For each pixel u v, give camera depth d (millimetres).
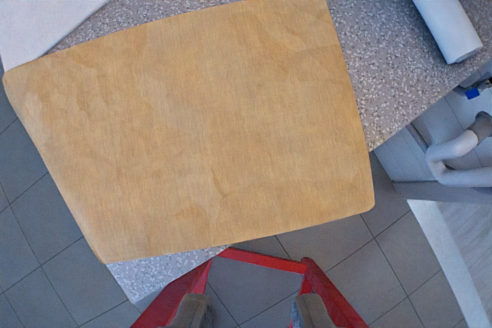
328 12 356
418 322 1179
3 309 1237
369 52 353
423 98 347
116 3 367
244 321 1207
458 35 304
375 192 1226
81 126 355
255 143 348
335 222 1224
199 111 353
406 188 1116
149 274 343
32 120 358
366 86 350
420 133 834
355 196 346
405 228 1212
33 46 362
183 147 351
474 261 1187
